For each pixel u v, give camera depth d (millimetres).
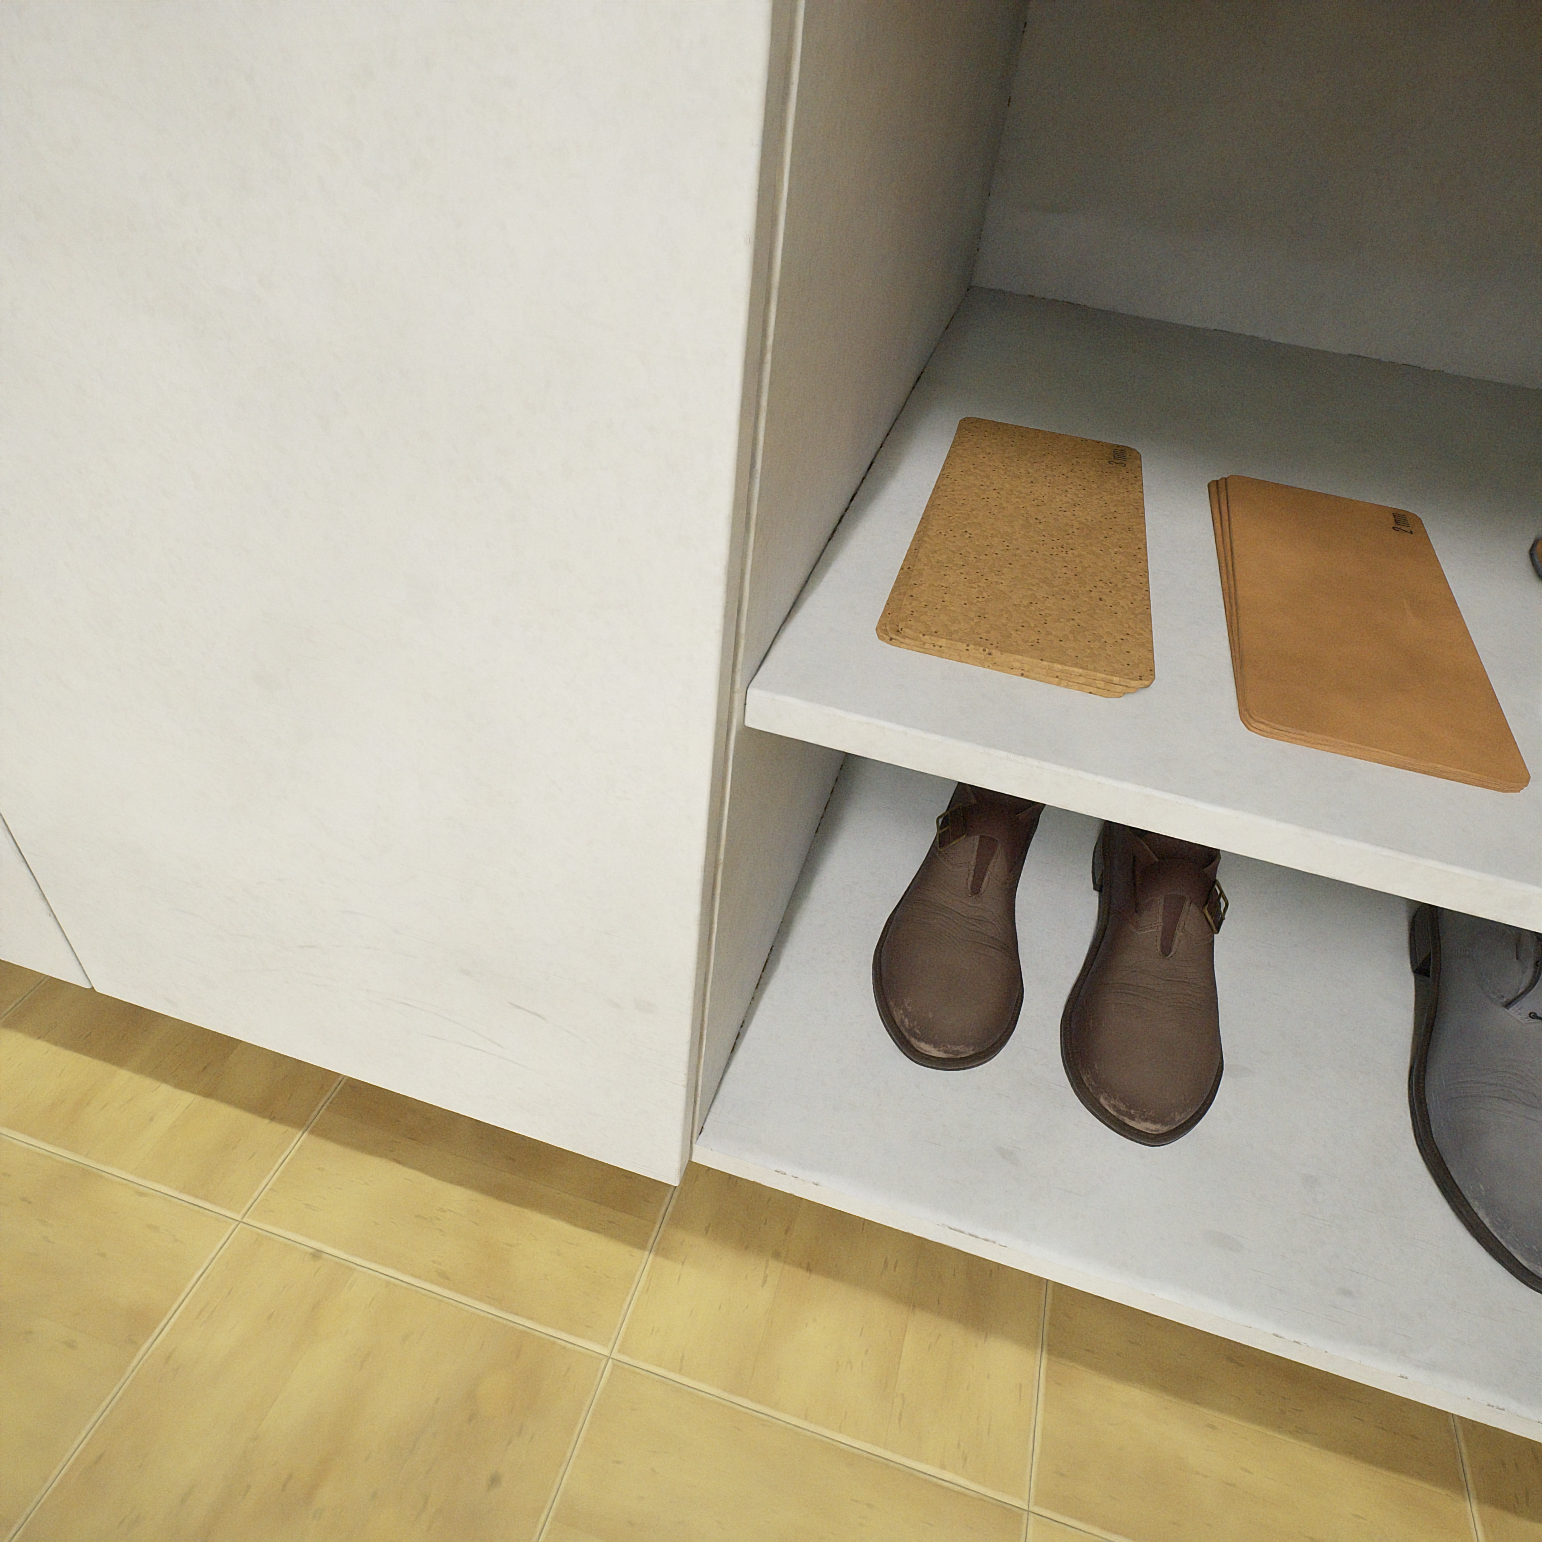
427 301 283
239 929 516
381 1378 562
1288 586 460
